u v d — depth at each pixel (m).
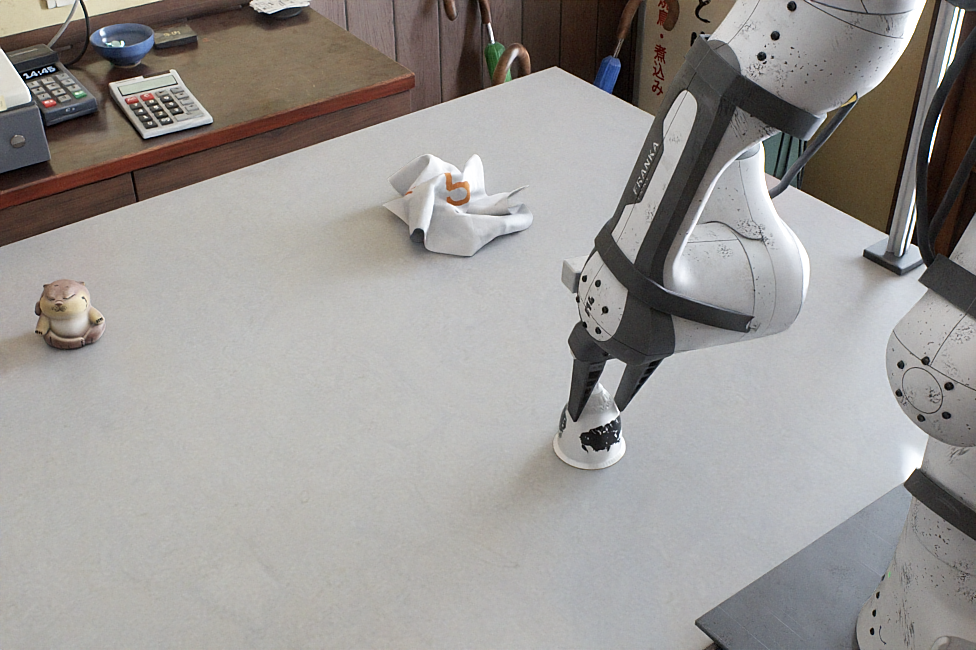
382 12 2.411
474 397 1.322
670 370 1.359
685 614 1.071
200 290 1.497
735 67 0.772
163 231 1.613
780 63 0.762
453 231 1.554
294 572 1.115
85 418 1.298
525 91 1.962
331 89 1.915
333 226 1.620
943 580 0.904
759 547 1.137
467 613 1.074
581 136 1.830
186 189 1.705
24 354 1.392
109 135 1.789
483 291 1.490
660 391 1.328
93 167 1.715
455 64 2.582
